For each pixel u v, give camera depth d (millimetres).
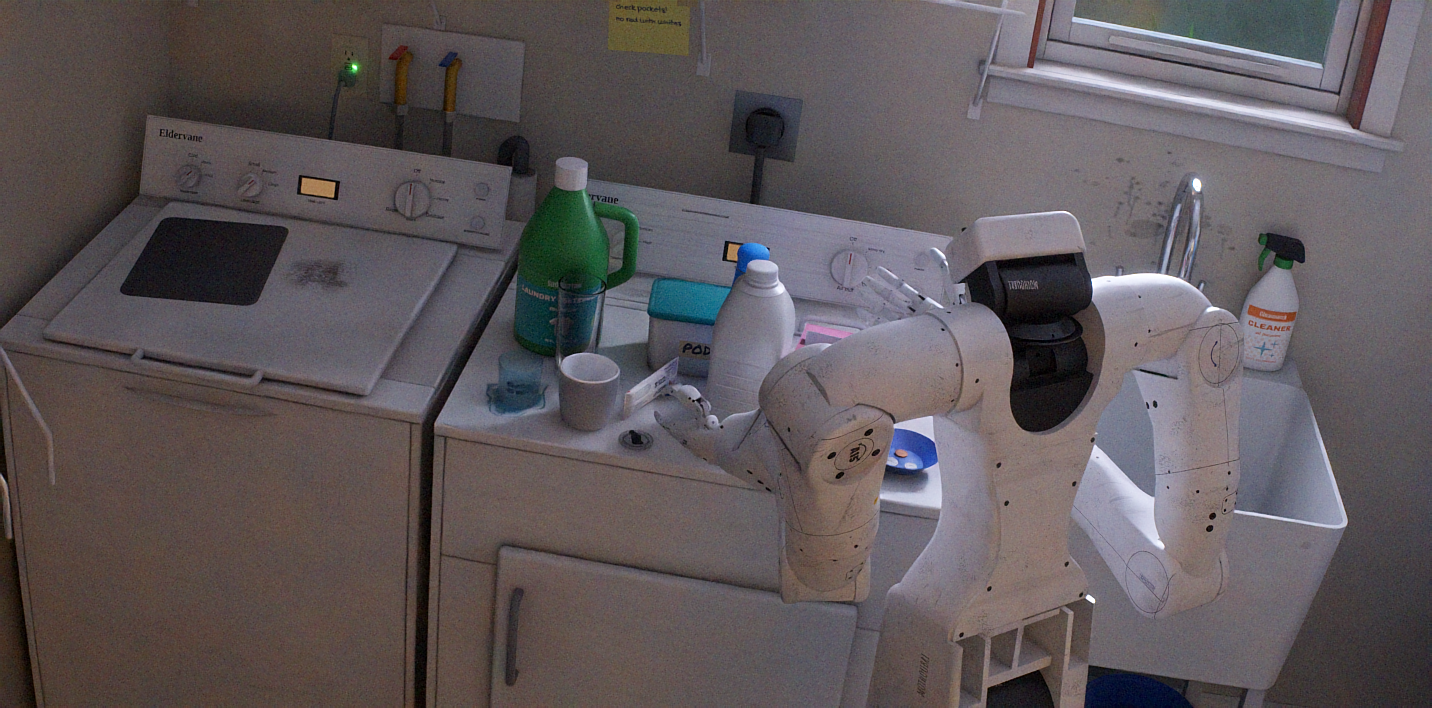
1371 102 2859
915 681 1840
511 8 3003
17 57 2522
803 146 3051
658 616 2538
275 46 3091
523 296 2639
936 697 1812
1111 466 2022
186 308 2625
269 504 2598
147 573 2697
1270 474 3054
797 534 1723
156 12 3027
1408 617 3332
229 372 2516
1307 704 3460
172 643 2758
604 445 2463
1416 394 3107
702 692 2593
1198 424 1830
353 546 2613
